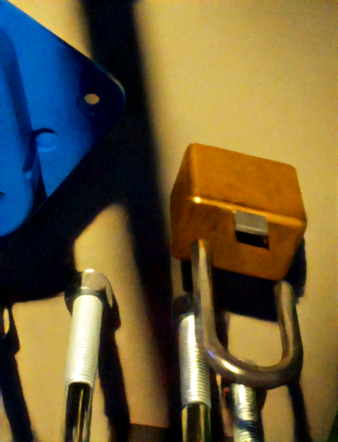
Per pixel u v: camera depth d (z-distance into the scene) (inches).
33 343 15.89
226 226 12.39
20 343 15.89
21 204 11.69
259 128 13.28
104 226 14.36
